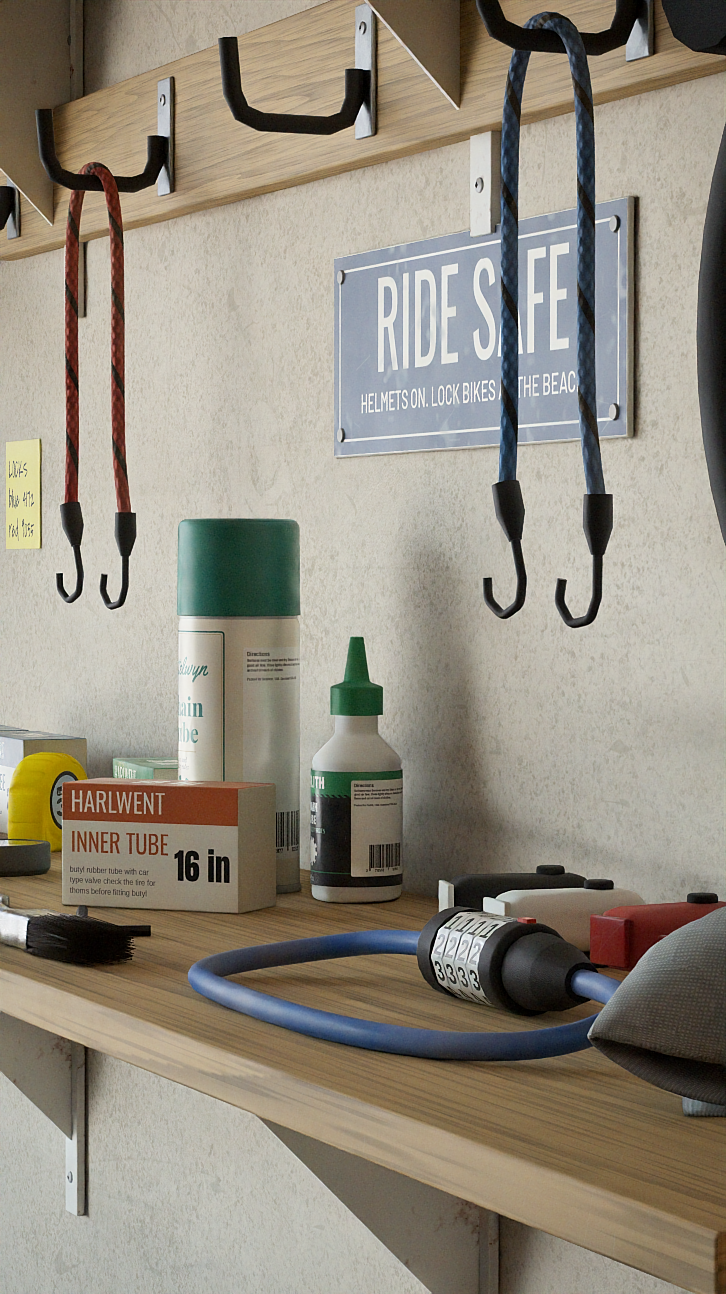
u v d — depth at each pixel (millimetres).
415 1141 1038
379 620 1796
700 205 1474
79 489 2245
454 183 1704
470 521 1691
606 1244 923
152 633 2118
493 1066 1150
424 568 1742
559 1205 948
